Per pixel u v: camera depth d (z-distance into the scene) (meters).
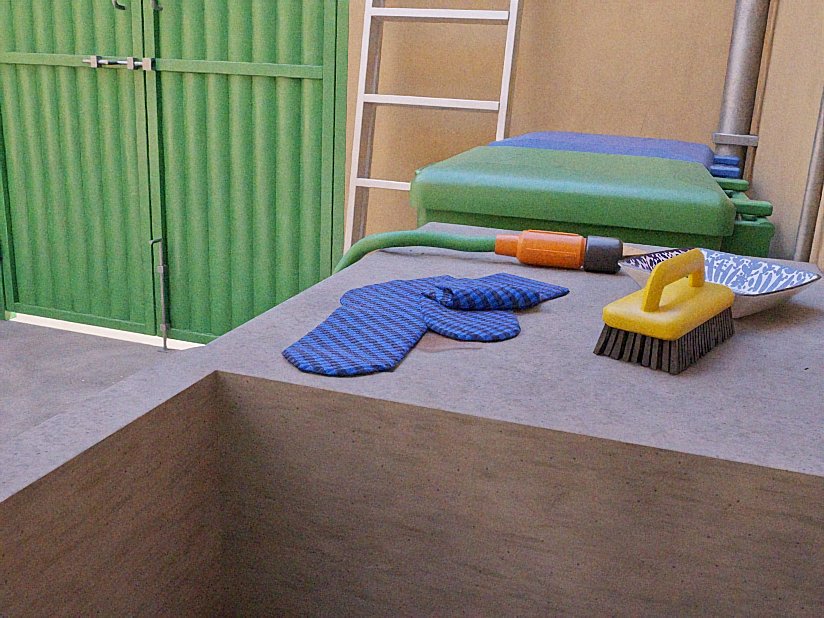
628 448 0.479
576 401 0.542
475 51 2.354
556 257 0.895
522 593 0.527
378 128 2.508
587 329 0.698
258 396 0.553
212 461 0.570
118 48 2.742
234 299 2.855
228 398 0.561
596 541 0.501
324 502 0.558
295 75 2.553
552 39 2.278
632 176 1.194
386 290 0.771
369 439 0.533
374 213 2.585
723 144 2.058
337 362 0.567
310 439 0.548
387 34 2.423
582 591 0.513
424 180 1.208
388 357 0.594
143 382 0.528
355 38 2.457
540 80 2.317
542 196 1.162
